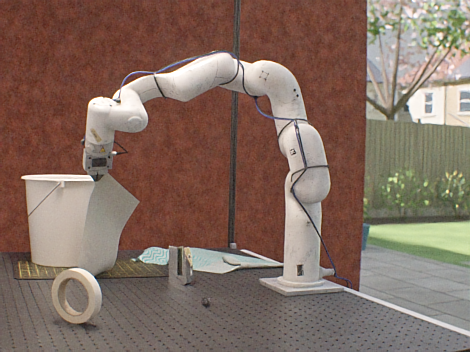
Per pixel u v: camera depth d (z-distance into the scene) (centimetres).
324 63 408.6
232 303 156.5
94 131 166.6
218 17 380.4
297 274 171.6
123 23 359.6
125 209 193.1
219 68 167.4
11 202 342.5
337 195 417.5
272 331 132.3
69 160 353.3
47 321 132.5
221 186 387.5
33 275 178.3
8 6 334.7
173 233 378.1
